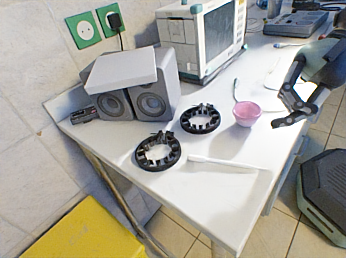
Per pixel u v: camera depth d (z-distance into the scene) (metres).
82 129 0.551
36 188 0.628
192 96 0.595
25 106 0.532
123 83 0.367
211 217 0.317
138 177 0.398
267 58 0.711
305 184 1.068
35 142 0.581
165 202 0.357
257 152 0.401
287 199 1.221
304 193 1.050
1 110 0.495
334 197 0.938
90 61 0.628
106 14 0.609
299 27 0.779
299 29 0.782
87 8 0.570
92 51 0.622
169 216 1.251
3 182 0.551
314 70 0.320
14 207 0.596
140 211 1.139
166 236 1.163
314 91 0.336
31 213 0.643
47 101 0.558
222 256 0.407
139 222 1.170
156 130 0.500
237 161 0.391
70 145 0.669
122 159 0.442
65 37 0.551
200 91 0.610
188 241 1.125
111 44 0.663
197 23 0.514
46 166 0.630
